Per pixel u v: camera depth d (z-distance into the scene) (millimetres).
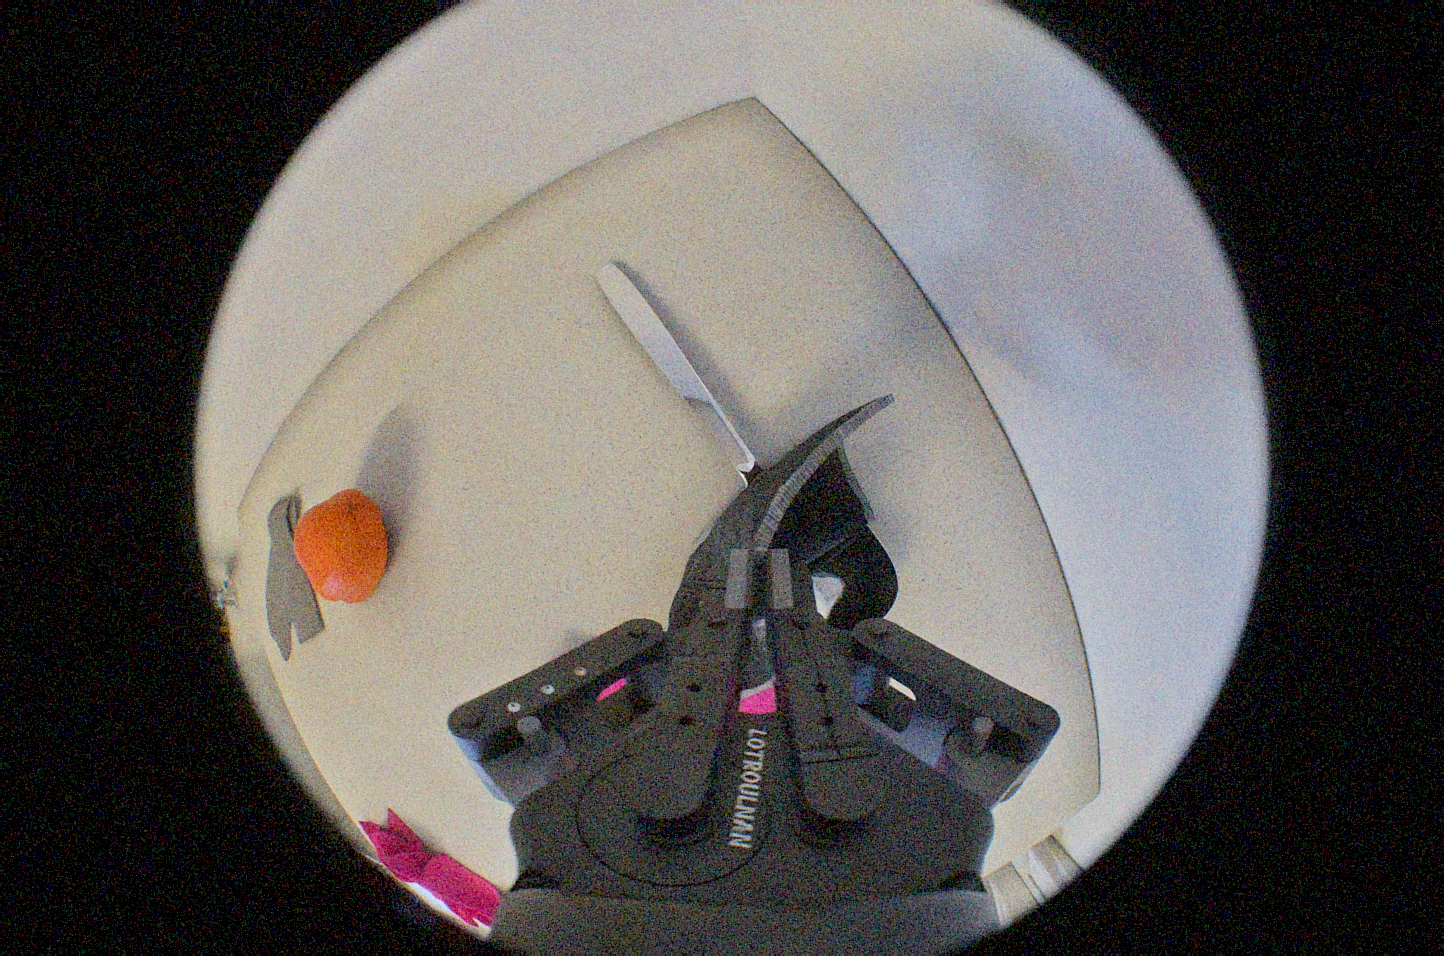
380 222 232
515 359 281
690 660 93
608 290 272
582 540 260
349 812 249
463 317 292
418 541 273
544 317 283
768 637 124
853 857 50
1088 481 178
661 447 262
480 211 292
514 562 263
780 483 170
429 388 288
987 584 233
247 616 363
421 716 256
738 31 220
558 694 87
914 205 213
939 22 90
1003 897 680
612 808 61
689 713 78
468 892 210
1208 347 71
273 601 287
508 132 234
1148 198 67
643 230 284
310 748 265
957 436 246
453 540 270
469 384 283
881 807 60
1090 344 140
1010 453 241
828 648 103
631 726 104
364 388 298
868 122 197
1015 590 230
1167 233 68
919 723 90
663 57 227
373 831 231
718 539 196
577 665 97
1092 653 210
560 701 86
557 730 91
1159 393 108
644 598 252
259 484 315
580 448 268
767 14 181
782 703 95
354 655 269
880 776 59
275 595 287
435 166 222
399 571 272
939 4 78
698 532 254
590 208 292
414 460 281
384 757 255
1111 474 157
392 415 290
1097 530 181
